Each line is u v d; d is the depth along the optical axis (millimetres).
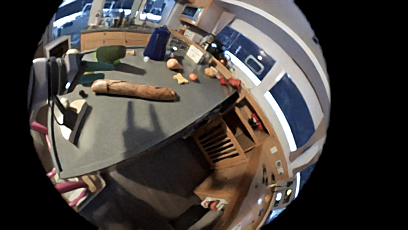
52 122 82
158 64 537
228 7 768
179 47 990
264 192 291
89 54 330
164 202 603
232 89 868
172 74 526
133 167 778
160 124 297
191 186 851
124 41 1004
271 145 631
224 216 204
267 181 370
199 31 1581
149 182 730
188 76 594
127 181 633
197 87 552
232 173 697
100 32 654
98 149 157
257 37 825
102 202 279
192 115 385
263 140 721
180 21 1592
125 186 580
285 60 581
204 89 576
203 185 786
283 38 385
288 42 343
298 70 419
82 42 561
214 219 271
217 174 882
